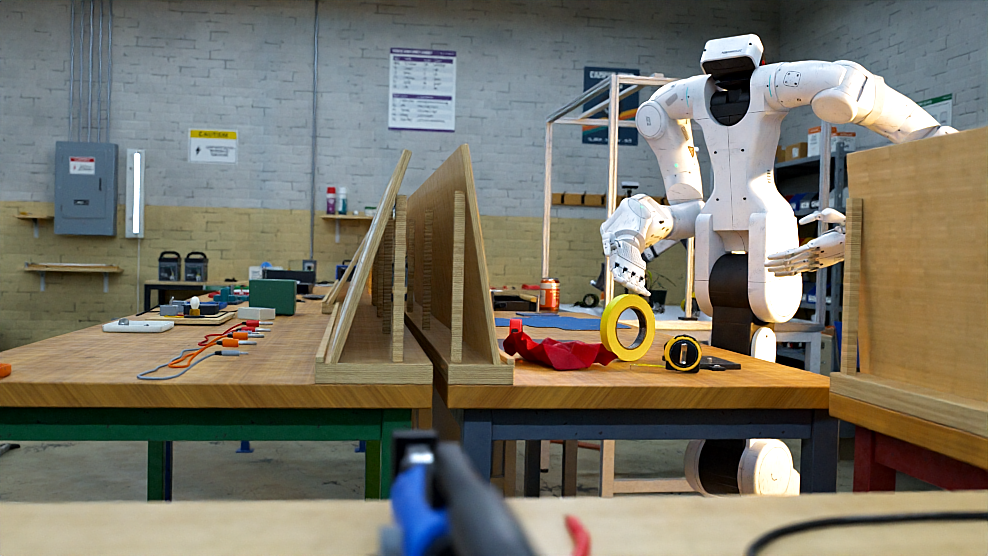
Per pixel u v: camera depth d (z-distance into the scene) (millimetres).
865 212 1366
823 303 3799
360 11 7060
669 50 7413
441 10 7147
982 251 1115
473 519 371
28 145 6746
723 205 2166
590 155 7344
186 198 6915
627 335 2370
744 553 617
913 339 1272
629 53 7367
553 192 7309
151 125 6865
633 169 7397
